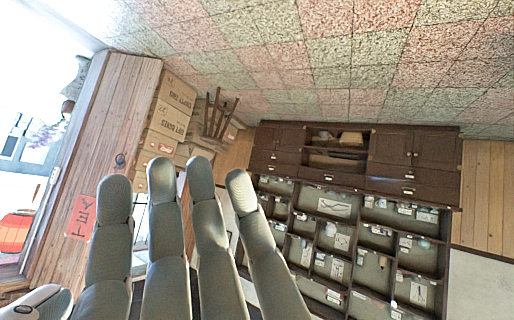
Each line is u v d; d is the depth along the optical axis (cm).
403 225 219.4
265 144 282.3
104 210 8.6
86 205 178.4
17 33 220.7
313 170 241.7
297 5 112.1
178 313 6.8
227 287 7.3
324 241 252.3
